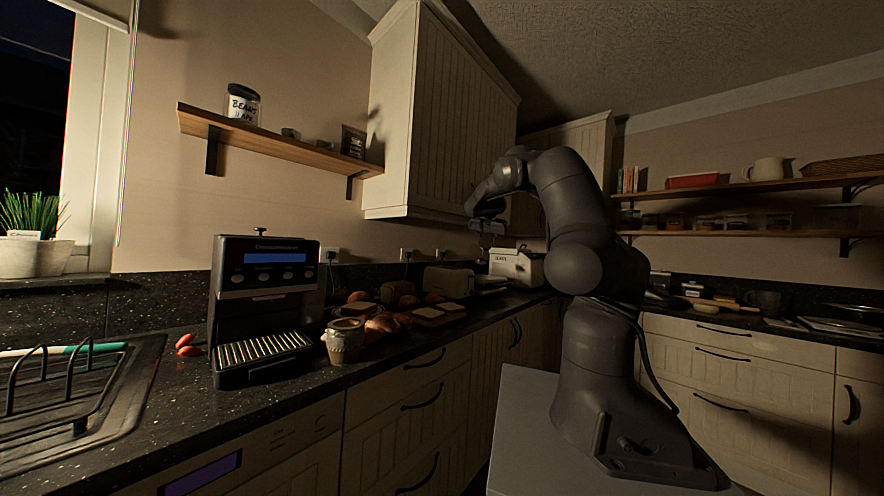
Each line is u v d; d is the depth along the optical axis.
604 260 0.322
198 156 0.730
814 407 0.937
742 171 1.411
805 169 1.249
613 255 0.336
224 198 0.778
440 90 1.019
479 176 1.270
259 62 0.832
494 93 1.353
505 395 0.485
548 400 0.475
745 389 1.055
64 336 0.565
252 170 0.829
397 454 0.636
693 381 1.165
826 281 1.255
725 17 1.064
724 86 1.493
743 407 1.056
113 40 0.672
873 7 0.992
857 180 1.127
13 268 0.532
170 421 0.353
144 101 0.649
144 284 0.652
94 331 0.596
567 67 1.401
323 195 1.012
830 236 1.188
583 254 0.328
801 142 1.331
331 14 1.008
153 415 0.363
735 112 1.503
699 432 1.142
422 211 0.987
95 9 0.578
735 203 1.483
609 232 0.362
